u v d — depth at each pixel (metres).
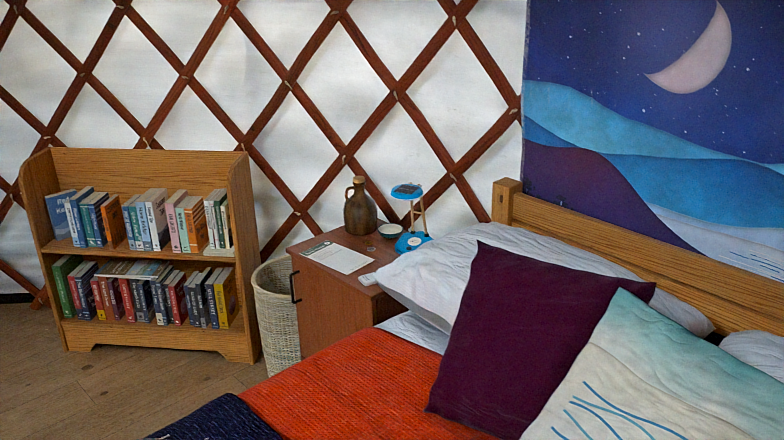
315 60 2.424
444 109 2.274
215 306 2.646
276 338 2.467
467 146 2.288
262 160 2.628
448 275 1.710
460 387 1.457
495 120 2.193
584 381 1.236
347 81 2.407
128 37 2.595
